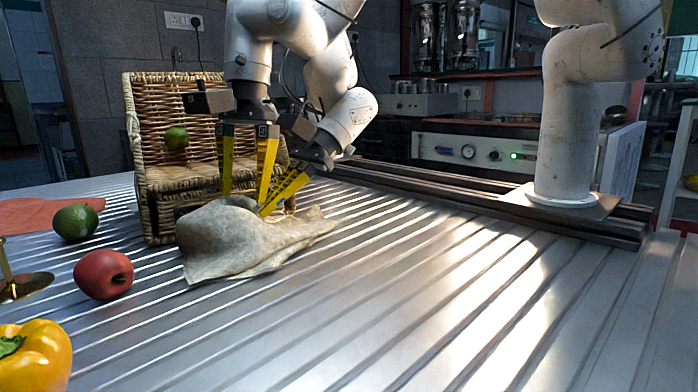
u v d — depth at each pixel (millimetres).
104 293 461
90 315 448
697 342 372
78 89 1788
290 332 406
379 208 813
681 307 430
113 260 467
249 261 535
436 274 522
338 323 419
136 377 348
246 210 597
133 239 679
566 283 489
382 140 2171
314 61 656
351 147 690
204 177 660
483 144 1717
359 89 710
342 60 660
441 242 628
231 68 552
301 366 356
